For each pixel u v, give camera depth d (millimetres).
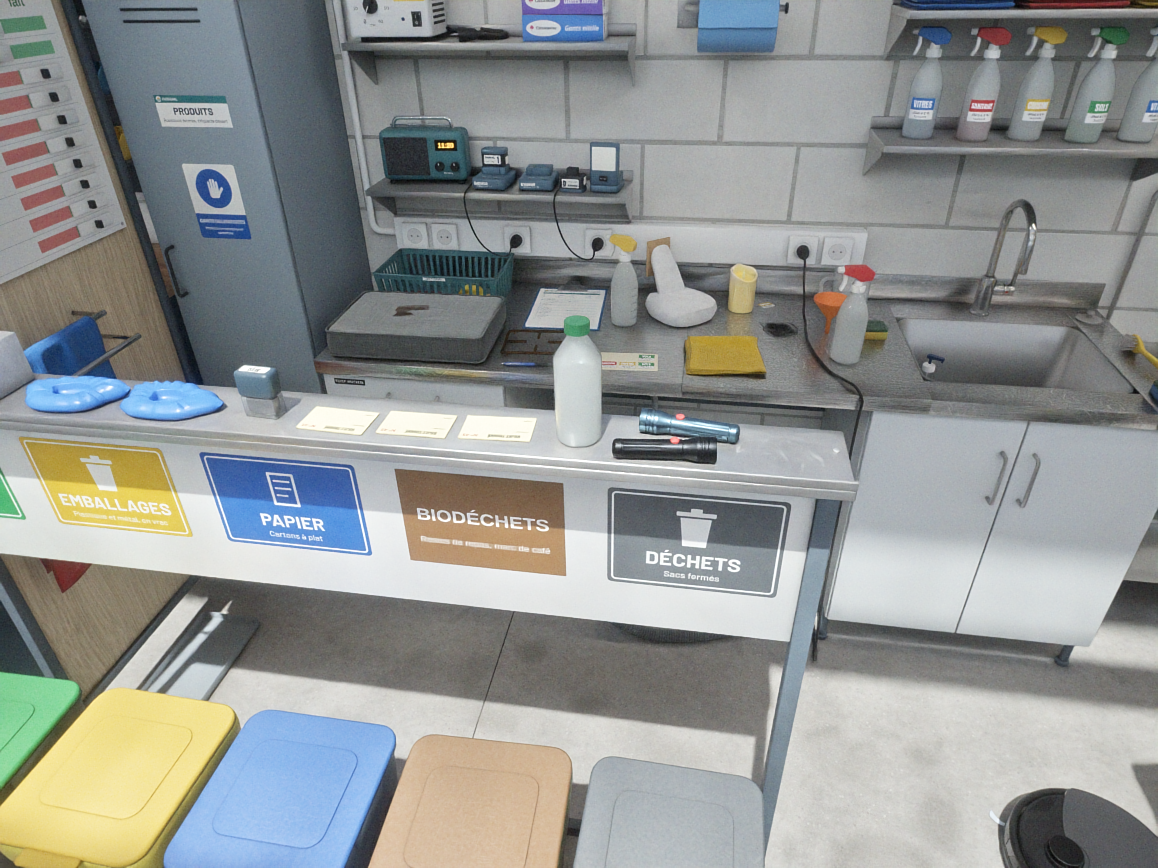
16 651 2091
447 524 1238
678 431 1077
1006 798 1923
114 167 2010
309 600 2556
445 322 2056
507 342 2123
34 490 1361
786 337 2143
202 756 1409
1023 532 1999
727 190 2283
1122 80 1972
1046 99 1887
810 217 2283
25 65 1721
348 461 1203
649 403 2716
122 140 2358
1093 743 2051
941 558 2087
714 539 1163
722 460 1038
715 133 2204
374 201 2485
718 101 2158
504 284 2369
